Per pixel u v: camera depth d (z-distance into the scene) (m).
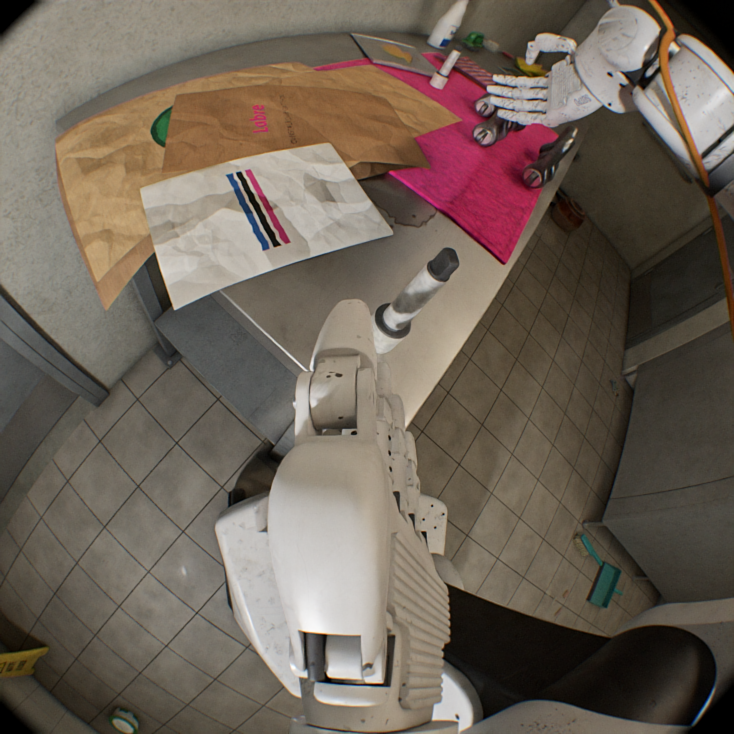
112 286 0.253
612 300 2.093
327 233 0.286
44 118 0.214
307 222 0.284
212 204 0.259
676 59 0.064
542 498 1.337
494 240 0.354
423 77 0.492
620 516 1.142
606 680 0.095
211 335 0.846
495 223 0.367
